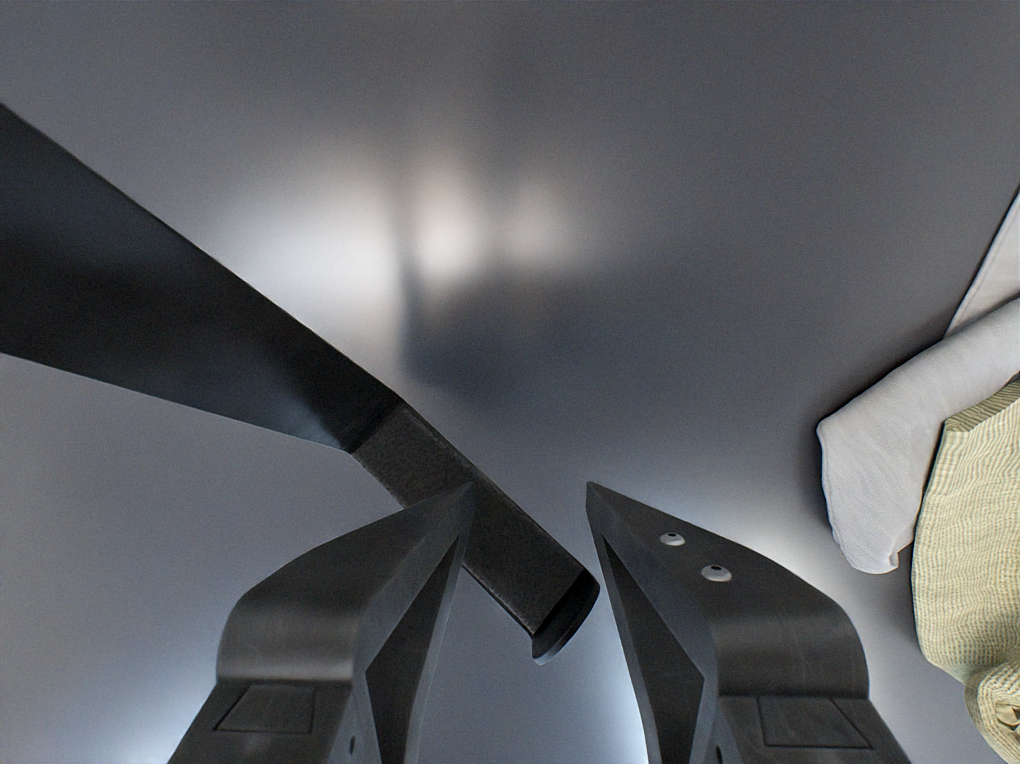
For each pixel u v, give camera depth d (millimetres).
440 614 110
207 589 238
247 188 172
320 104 163
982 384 193
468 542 146
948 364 189
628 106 166
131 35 155
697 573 78
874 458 199
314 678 65
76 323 65
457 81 162
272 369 102
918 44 161
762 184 176
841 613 65
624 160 172
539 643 126
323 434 138
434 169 171
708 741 67
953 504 217
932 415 194
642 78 163
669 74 163
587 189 175
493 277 186
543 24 156
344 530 227
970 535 225
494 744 286
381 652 101
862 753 56
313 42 157
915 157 174
